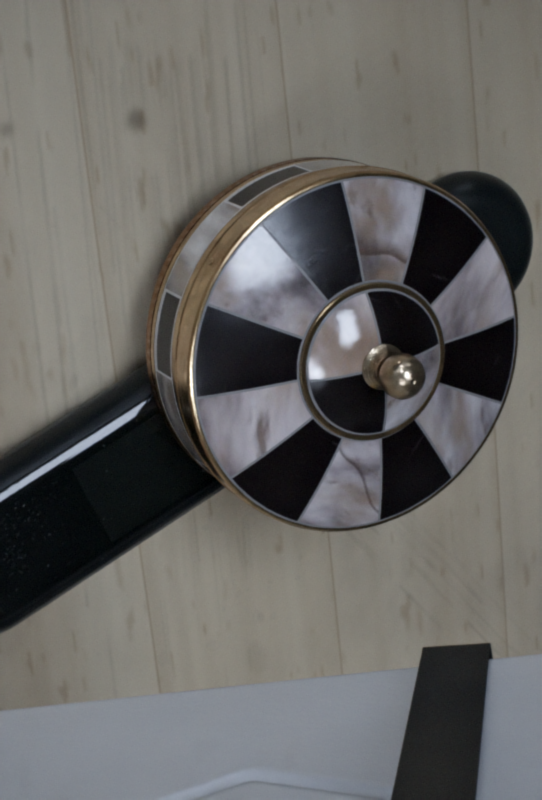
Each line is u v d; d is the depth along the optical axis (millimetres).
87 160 376
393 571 439
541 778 132
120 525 389
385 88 401
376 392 367
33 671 405
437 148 411
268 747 142
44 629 404
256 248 359
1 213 372
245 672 429
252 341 361
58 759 145
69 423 382
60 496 381
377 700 149
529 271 431
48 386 387
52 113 370
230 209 370
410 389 357
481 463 441
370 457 376
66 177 375
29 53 364
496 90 413
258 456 368
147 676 418
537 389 442
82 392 391
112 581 407
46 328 383
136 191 383
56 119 371
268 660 431
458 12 403
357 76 397
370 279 366
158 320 374
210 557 416
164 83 378
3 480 377
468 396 383
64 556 385
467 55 407
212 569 417
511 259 412
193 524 412
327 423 368
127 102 376
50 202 375
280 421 366
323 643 437
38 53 365
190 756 142
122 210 383
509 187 410
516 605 458
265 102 389
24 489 377
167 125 381
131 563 408
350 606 437
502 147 418
